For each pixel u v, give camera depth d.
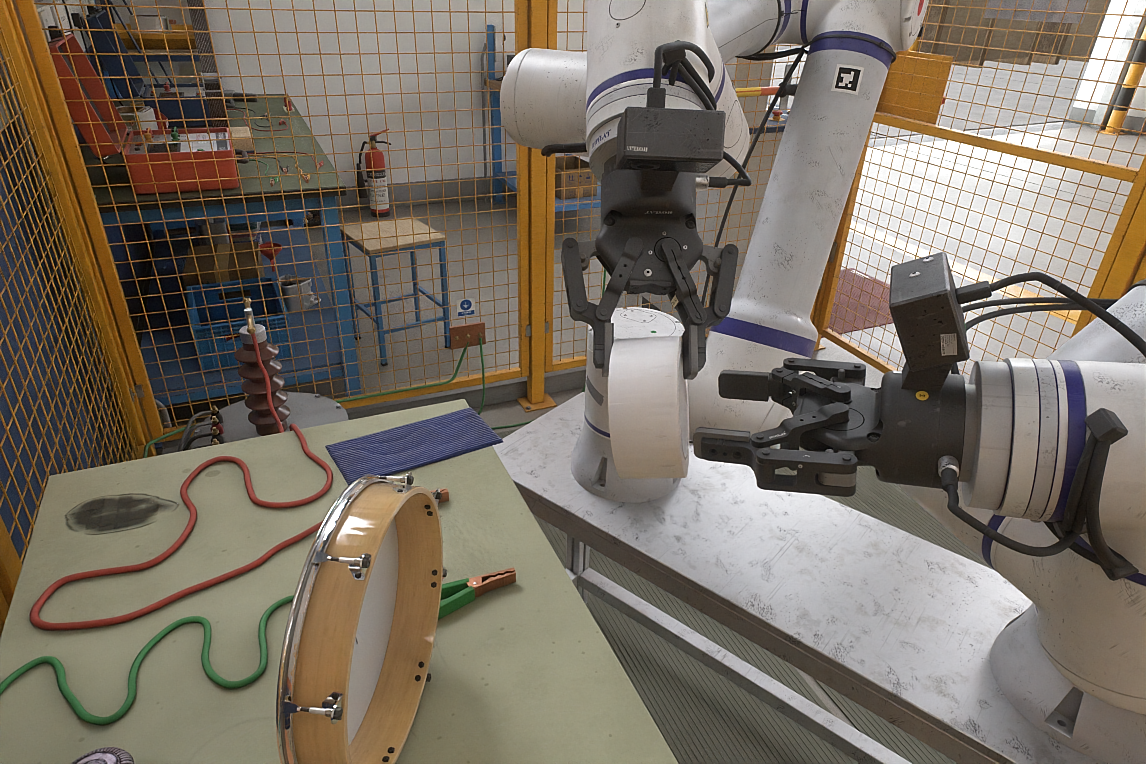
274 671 0.788
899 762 1.380
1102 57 7.550
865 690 0.978
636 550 1.167
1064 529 0.449
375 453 1.130
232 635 0.828
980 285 0.453
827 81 1.071
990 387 0.453
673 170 0.529
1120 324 0.417
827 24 1.083
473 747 0.716
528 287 2.500
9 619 0.845
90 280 1.945
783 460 0.467
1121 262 1.980
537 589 0.896
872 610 1.067
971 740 0.901
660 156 0.491
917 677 0.970
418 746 0.716
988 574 1.138
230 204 2.215
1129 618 0.469
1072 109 7.877
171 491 1.045
